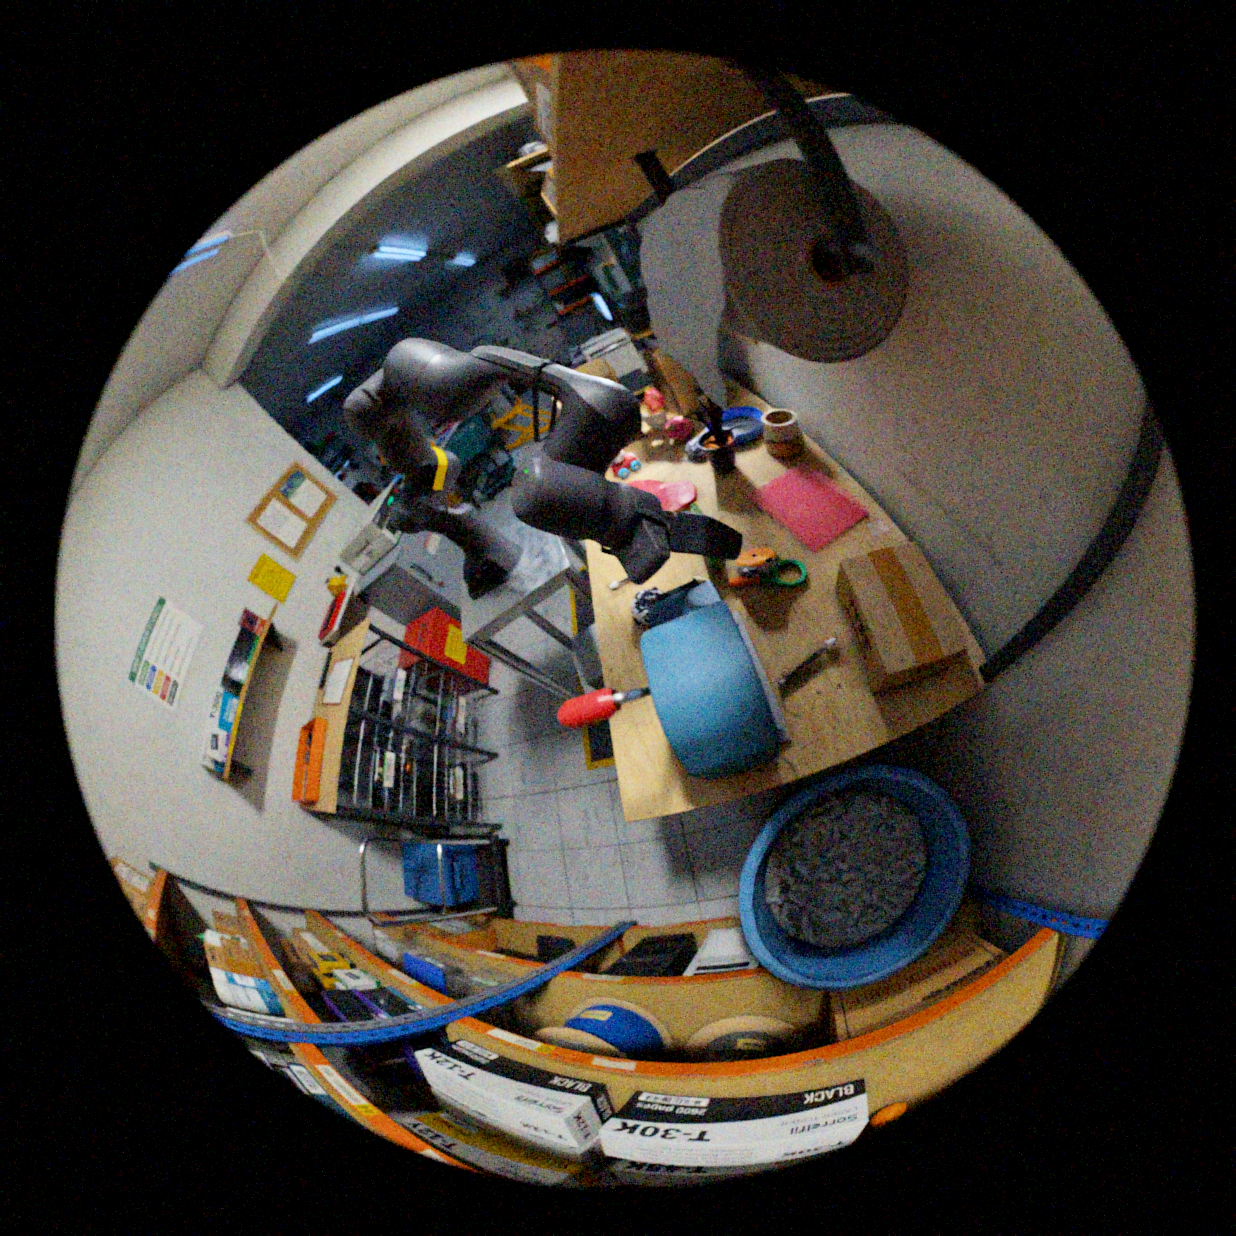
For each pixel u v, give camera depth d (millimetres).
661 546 379
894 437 421
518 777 1619
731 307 231
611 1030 365
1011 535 238
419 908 1146
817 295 194
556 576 846
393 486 1693
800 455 713
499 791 1622
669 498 798
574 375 330
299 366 1903
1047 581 187
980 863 323
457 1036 245
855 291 181
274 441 1131
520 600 859
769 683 506
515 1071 171
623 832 1272
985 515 280
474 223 1728
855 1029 153
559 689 1249
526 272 3840
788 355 607
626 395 335
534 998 553
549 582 852
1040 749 210
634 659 643
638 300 906
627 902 1099
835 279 180
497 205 1532
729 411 887
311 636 1293
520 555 952
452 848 1194
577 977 561
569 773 1517
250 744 783
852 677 452
